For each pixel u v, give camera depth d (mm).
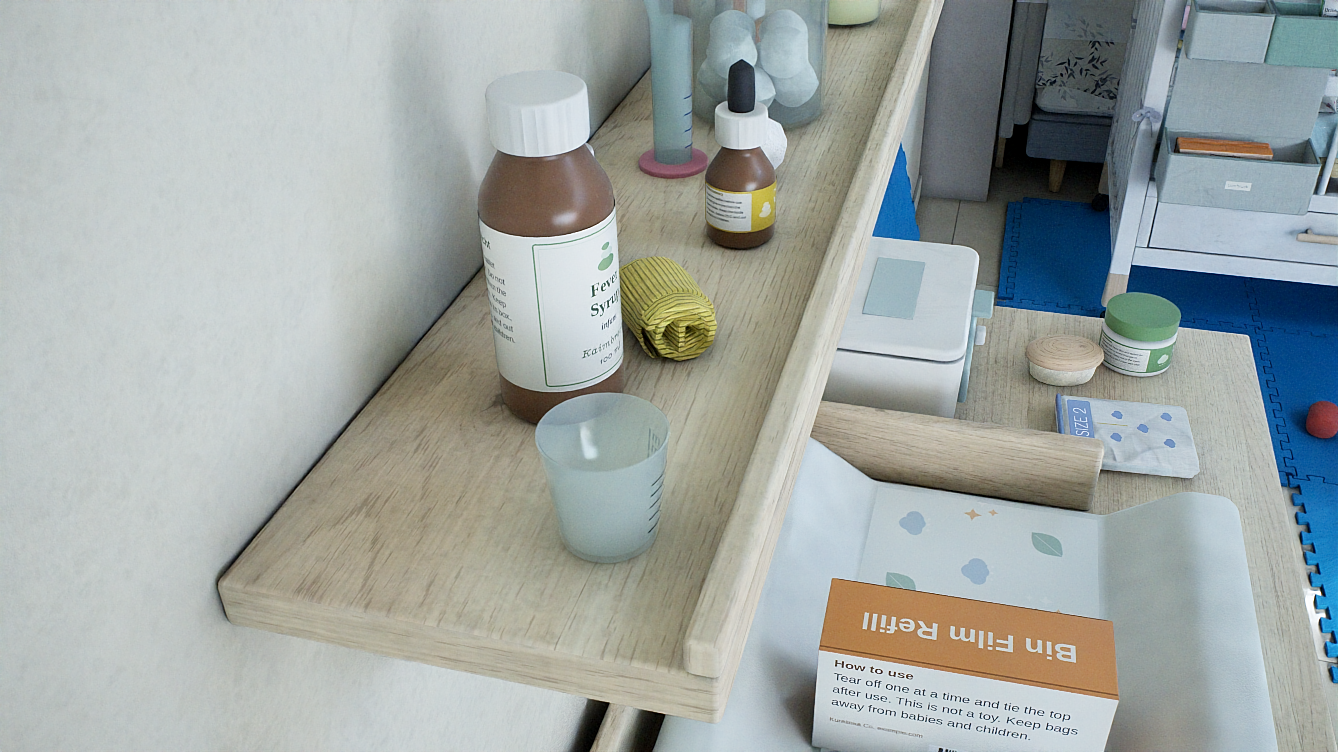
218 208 367
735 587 361
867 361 1166
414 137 484
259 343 398
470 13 518
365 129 446
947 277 1255
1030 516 1053
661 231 585
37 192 297
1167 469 1129
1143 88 2776
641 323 480
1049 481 1092
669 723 831
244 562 395
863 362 1168
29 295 299
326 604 379
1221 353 1315
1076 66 3357
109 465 335
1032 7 3287
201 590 385
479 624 370
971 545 1024
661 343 482
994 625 809
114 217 324
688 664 347
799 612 935
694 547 396
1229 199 2572
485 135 550
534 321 426
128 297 334
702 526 405
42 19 291
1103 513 1100
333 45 417
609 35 699
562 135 397
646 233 584
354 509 417
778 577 948
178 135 345
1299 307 3051
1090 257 3295
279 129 393
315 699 466
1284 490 2475
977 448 1094
